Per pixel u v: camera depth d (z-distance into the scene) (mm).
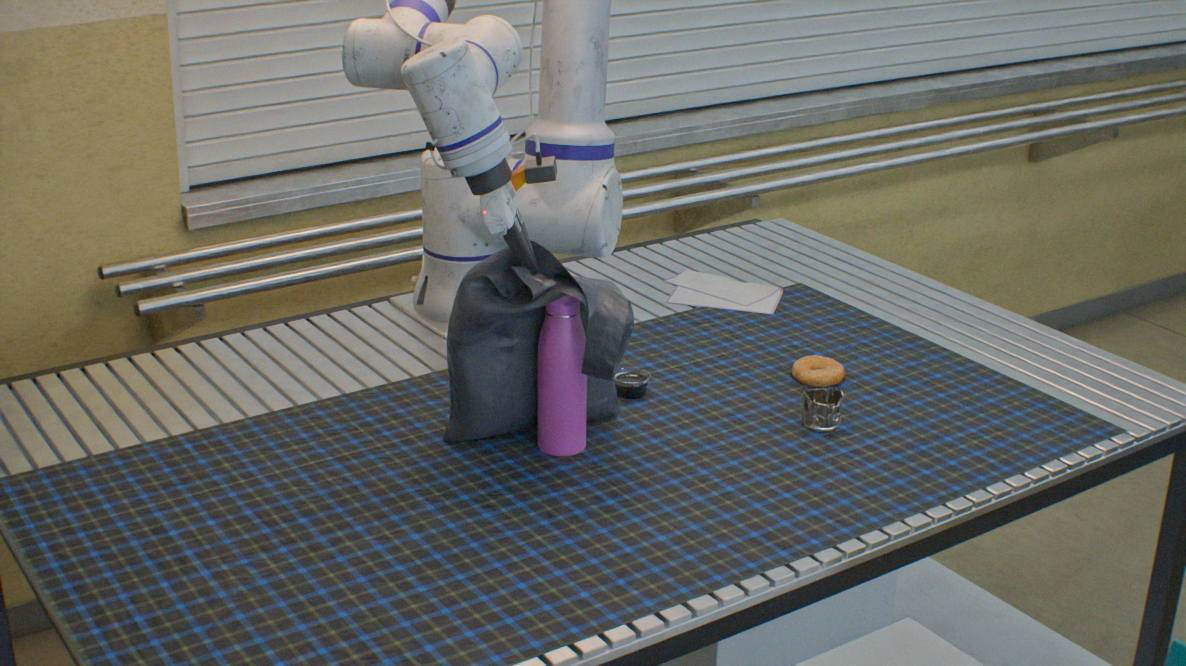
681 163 3750
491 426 2247
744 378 2509
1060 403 2432
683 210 3832
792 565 1954
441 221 2650
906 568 3094
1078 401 2442
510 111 3606
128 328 3128
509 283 2147
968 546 3646
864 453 2256
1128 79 4777
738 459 2233
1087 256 4947
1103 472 2312
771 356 2598
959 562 3575
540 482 2156
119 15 2903
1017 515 2209
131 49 2940
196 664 1717
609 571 1932
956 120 4263
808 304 2834
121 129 2982
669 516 2069
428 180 2642
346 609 1836
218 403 2386
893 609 2948
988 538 3683
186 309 2908
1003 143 4044
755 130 3903
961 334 2708
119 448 2236
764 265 3037
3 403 2368
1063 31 4659
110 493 2097
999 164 4538
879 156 4230
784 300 2852
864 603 2712
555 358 2174
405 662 1734
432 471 2182
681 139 3774
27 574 1930
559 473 2183
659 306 2814
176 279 2953
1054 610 3375
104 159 2981
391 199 3391
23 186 2903
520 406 2249
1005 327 2744
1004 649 2816
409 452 2237
